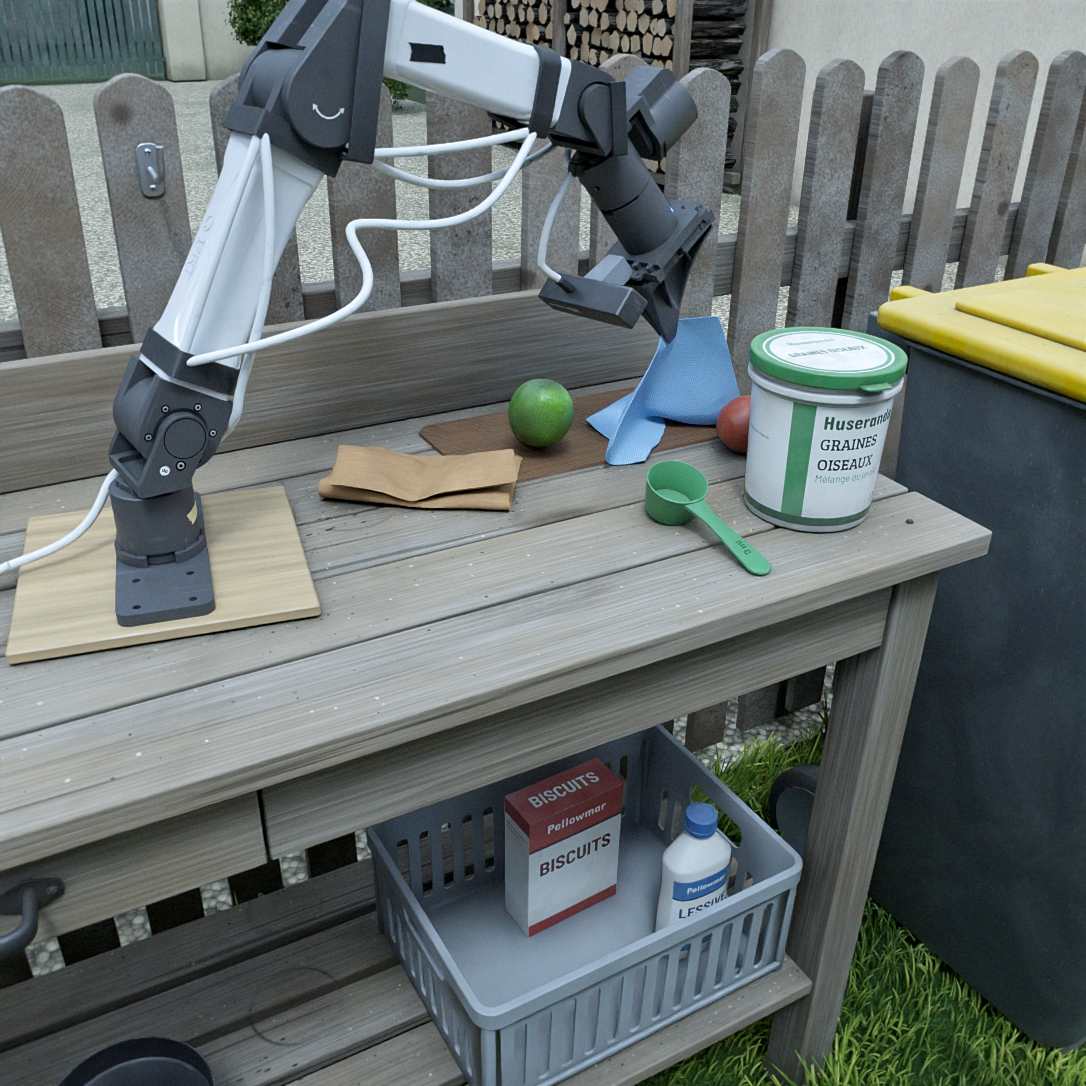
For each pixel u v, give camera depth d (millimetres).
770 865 1205
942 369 1218
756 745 1790
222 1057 1124
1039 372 1082
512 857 1245
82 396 987
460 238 1227
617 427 1039
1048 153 1644
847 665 1049
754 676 925
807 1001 1241
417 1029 1160
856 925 1204
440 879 1292
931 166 1535
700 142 1328
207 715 708
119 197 1032
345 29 738
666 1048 1145
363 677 749
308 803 741
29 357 1054
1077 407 1082
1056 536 1146
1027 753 1263
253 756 673
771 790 1685
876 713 1035
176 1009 1175
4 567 823
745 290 1465
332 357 1093
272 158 758
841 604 942
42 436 985
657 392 1125
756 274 1462
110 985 1201
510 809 1215
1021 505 1175
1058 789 1237
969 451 1216
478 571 880
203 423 808
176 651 771
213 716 707
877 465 943
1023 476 1162
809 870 1181
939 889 1463
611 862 1297
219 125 1049
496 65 841
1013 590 1216
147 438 784
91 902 683
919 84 1460
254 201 770
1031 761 1261
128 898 696
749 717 1883
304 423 1109
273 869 1495
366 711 715
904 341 1239
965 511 1245
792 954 1247
